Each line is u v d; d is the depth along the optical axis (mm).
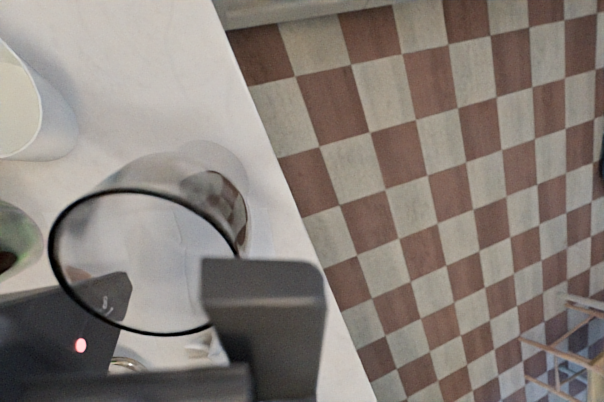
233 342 61
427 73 1159
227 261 54
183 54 266
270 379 80
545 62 1345
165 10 253
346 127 1106
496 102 1312
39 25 229
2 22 222
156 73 263
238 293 51
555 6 1280
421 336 1563
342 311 1339
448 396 1792
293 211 343
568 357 1604
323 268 1242
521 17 1236
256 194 323
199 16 262
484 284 1625
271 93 984
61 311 102
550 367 2119
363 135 1138
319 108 1052
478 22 1174
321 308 57
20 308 87
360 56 1052
